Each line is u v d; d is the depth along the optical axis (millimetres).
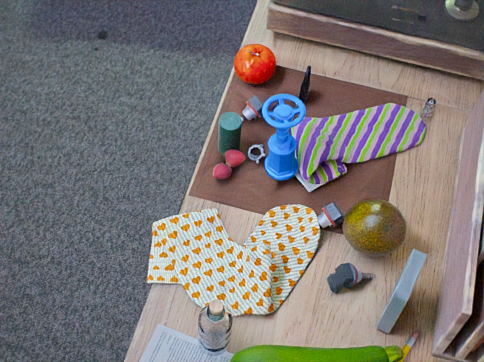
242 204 1026
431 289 973
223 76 2261
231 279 960
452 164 1082
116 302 1852
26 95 2182
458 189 1022
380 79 1162
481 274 883
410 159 1083
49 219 1967
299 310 947
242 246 972
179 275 956
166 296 948
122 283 1880
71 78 2225
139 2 2409
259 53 1117
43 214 1974
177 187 2041
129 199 2012
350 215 953
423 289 973
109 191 2023
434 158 1086
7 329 1800
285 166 1018
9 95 2179
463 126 1121
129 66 2262
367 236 926
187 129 2148
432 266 991
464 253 879
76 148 2092
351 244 958
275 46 1187
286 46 1188
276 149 997
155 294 949
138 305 1851
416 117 1114
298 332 932
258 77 1111
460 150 1085
